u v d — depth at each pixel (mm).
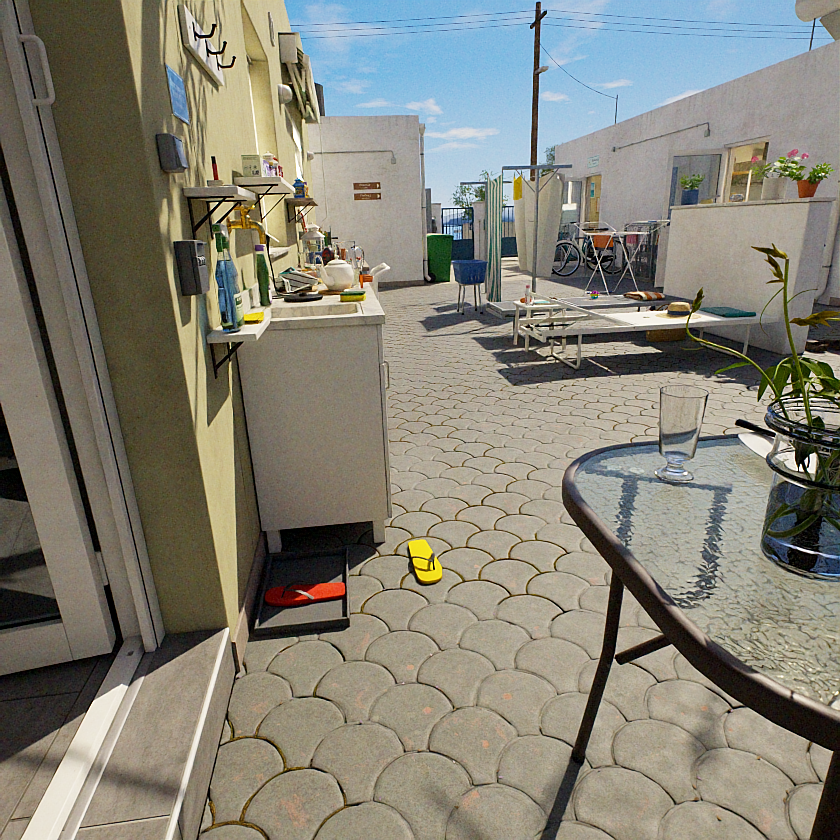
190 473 1341
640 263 10742
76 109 1084
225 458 1592
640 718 1346
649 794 1169
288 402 1910
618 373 4314
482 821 1129
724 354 4766
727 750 1259
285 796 1194
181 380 1270
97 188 1130
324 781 1222
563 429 3211
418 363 4864
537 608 1741
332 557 2042
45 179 1051
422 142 10349
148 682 1311
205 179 1604
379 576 1930
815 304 7082
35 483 1213
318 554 2047
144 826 993
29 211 1115
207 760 1216
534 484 2558
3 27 972
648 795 1167
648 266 10431
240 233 2101
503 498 2439
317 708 1409
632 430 3156
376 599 1811
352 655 1579
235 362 1831
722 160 8643
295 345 1853
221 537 1480
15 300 1103
